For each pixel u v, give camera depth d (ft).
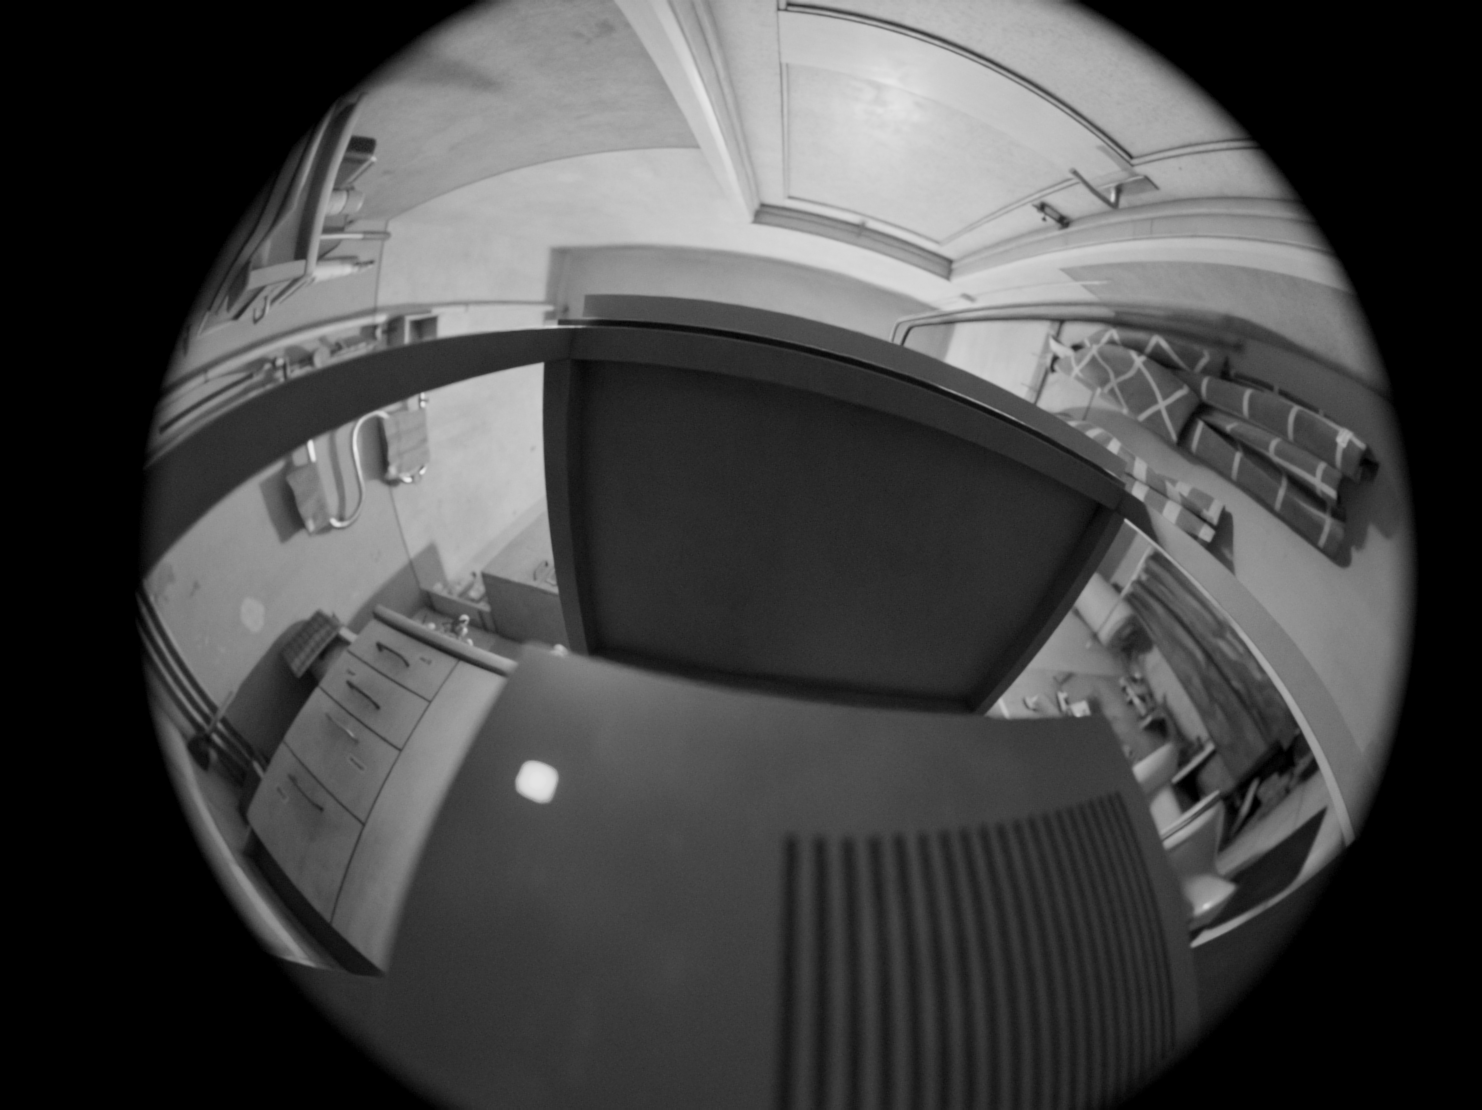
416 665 1.929
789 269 5.614
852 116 1.151
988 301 3.814
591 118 0.939
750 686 2.202
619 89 0.686
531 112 0.654
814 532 1.680
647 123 1.135
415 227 1.612
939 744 0.469
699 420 1.404
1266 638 0.455
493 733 0.330
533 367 5.927
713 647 2.121
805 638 2.056
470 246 2.755
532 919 0.184
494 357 0.724
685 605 1.947
